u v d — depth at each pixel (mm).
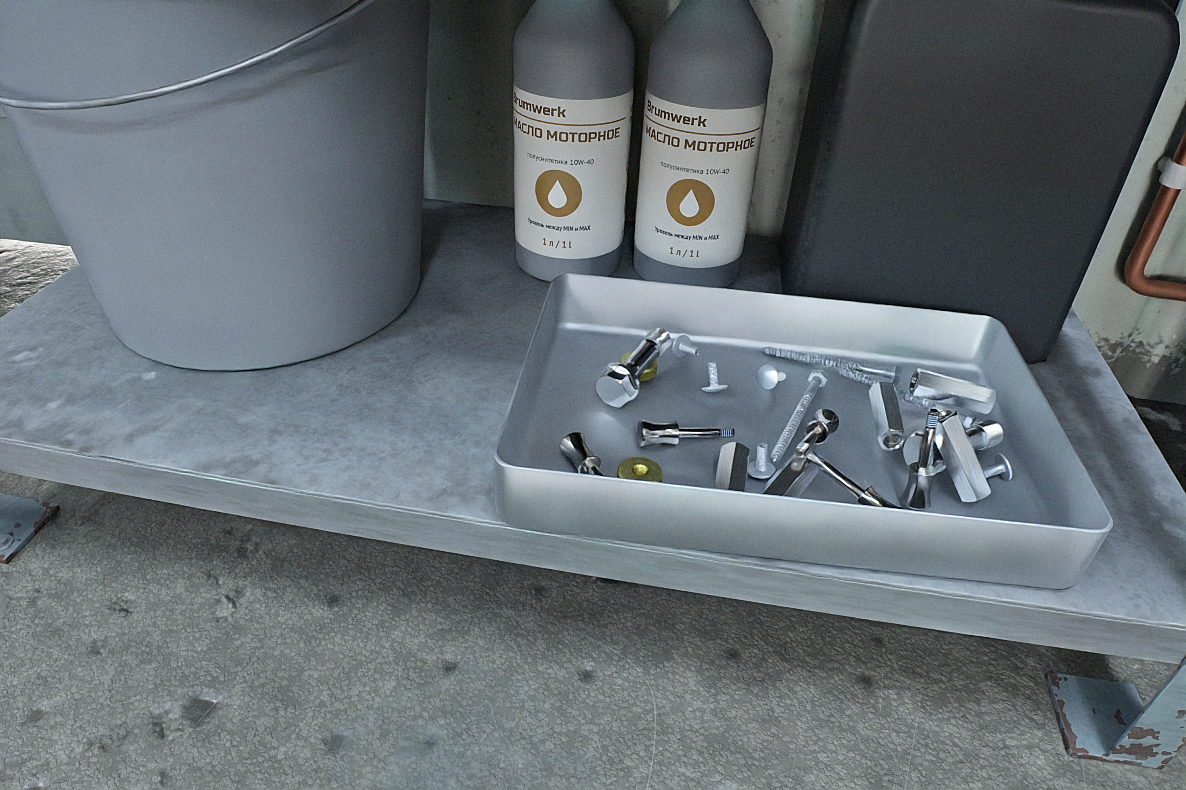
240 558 536
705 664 486
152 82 376
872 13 433
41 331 535
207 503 445
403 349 536
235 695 453
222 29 370
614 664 484
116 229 435
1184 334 694
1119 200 638
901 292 529
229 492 436
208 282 456
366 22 416
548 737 443
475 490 429
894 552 382
